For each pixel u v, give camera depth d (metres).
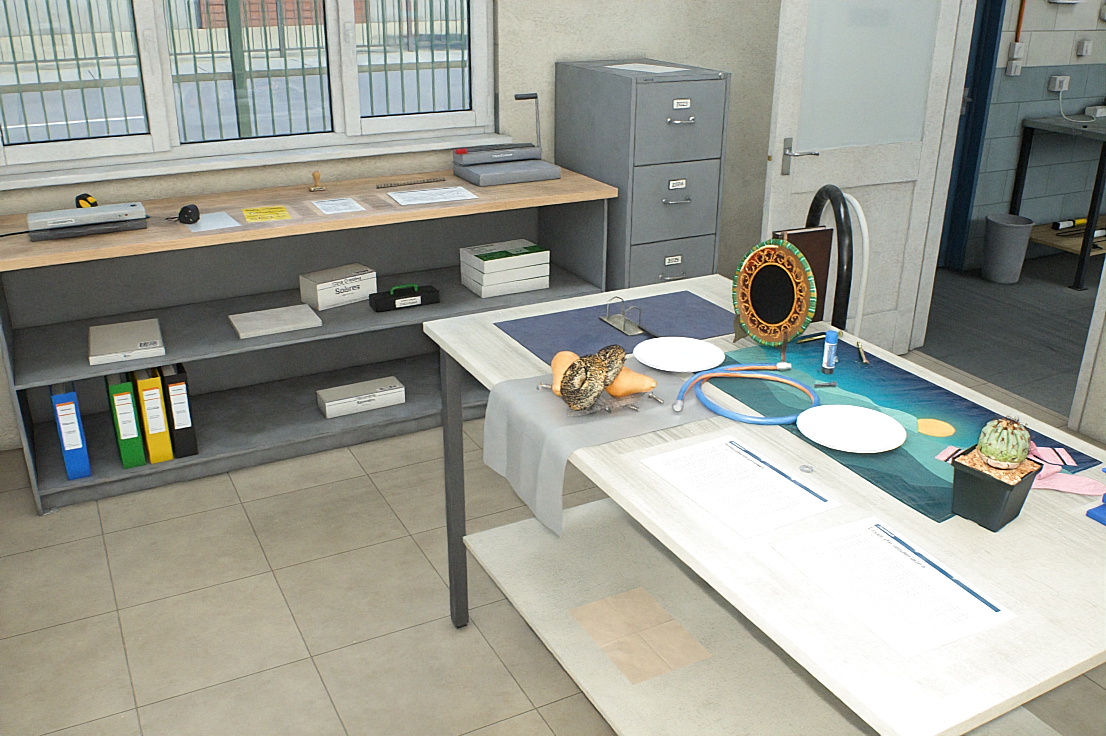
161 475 3.455
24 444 3.167
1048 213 6.149
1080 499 1.664
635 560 2.546
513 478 2.035
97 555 3.060
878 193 4.255
